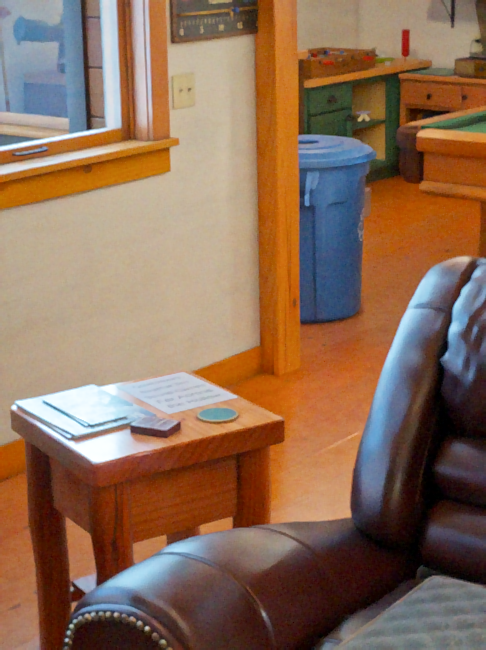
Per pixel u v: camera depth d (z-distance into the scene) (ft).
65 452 10.175
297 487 14.587
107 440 10.208
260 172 17.510
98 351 15.841
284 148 17.401
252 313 17.939
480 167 19.342
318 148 19.866
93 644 8.025
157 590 7.931
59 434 10.344
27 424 10.692
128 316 16.137
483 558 9.099
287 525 9.198
